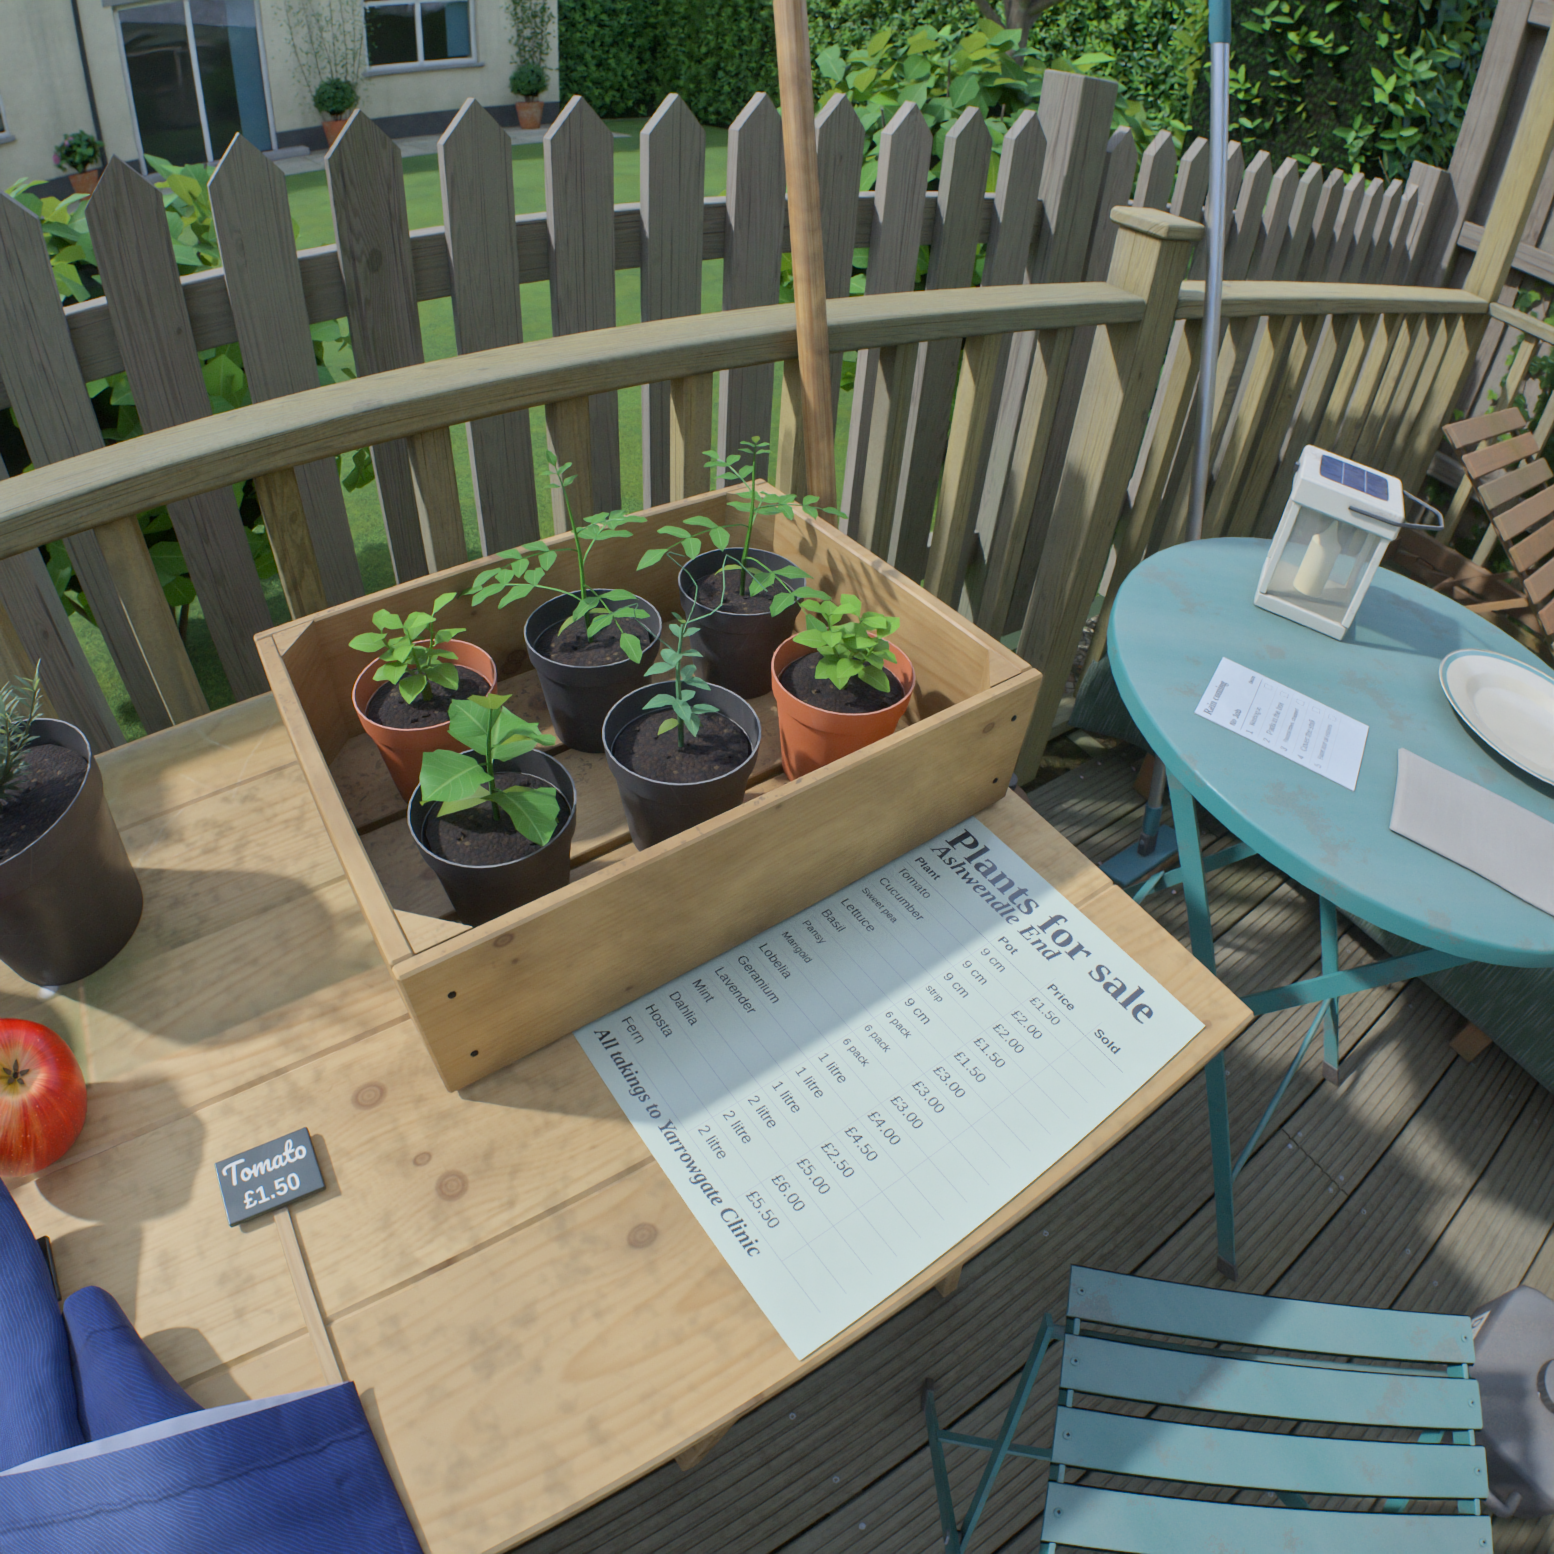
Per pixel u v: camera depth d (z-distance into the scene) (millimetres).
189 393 809
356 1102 433
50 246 1178
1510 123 1701
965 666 588
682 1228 402
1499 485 1510
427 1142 422
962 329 922
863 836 530
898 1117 449
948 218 1204
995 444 1606
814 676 580
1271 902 1508
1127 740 1651
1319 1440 518
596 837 566
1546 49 1341
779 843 480
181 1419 281
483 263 909
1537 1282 987
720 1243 396
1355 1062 1269
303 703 553
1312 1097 1225
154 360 768
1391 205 1817
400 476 1011
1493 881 598
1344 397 1591
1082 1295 607
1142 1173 1144
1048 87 1194
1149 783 1658
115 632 905
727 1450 879
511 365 704
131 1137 402
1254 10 2116
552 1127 435
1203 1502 495
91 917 450
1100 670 1615
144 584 631
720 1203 411
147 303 731
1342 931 1464
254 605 994
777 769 626
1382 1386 542
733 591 650
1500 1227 1052
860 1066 470
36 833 414
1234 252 1602
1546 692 779
